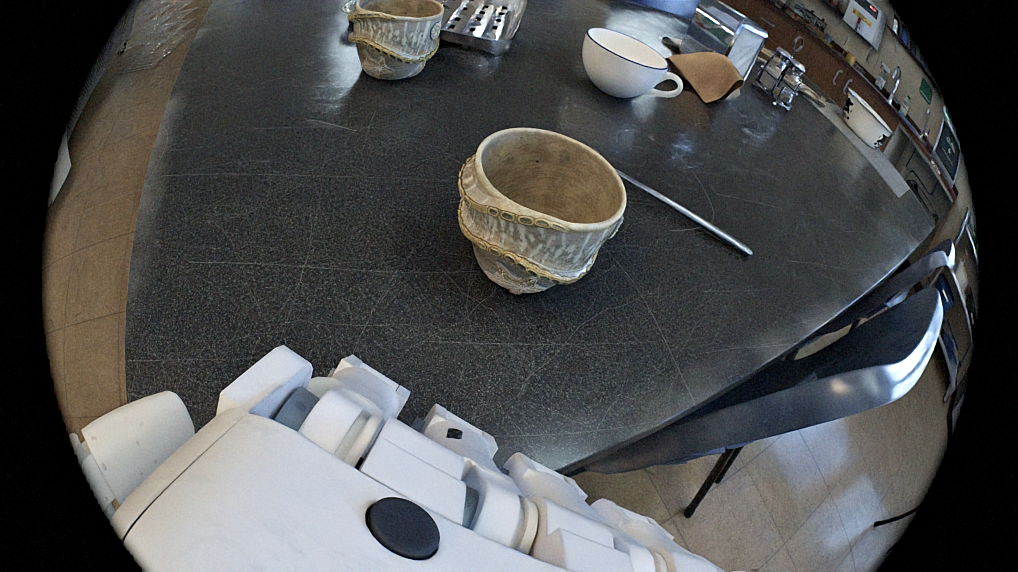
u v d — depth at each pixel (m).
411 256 0.302
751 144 0.599
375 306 0.271
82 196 1.025
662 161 0.473
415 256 0.303
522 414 0.252
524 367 0.272
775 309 0.371
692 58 0.644
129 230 1.037
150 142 1.283
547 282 0.284
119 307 0.887
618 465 0.457
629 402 0.274
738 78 0.595
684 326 0.327
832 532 0.989
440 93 0.444
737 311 0.354
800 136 0.735
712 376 0.304
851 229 0.551
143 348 0.203
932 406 1.542
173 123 0.326
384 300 0.276
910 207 0.860
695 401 0.286
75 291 0.831
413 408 0.238
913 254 2.229
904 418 1.406
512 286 0.288
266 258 0.270
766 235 0.445
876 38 1.894
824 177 0.641
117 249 0.983
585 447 0.248
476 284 0.302
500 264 0.270
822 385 0.241
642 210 0.403
